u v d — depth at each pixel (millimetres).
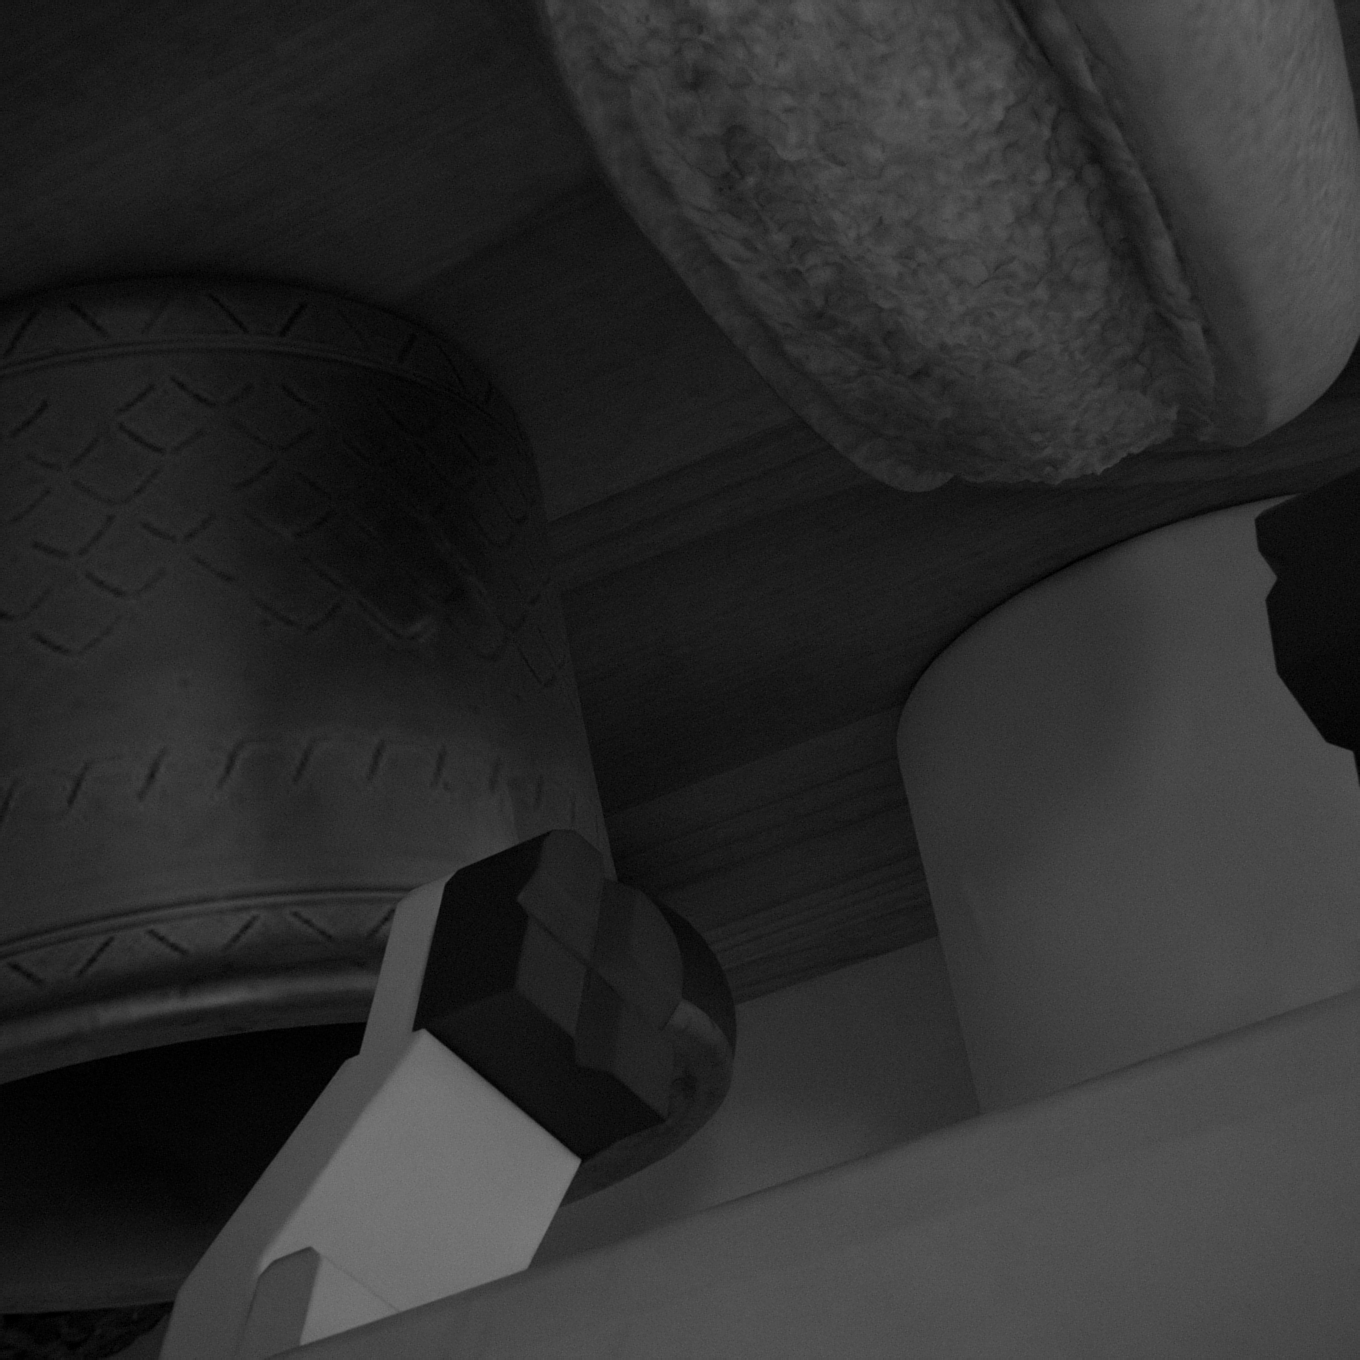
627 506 330
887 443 250
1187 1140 99
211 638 234
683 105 183
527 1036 158
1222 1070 101
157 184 247
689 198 196
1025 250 193
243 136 243
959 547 362
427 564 252
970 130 179
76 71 230
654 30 175
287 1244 151
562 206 265
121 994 207
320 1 228
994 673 376
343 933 222
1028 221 191
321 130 245
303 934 221
